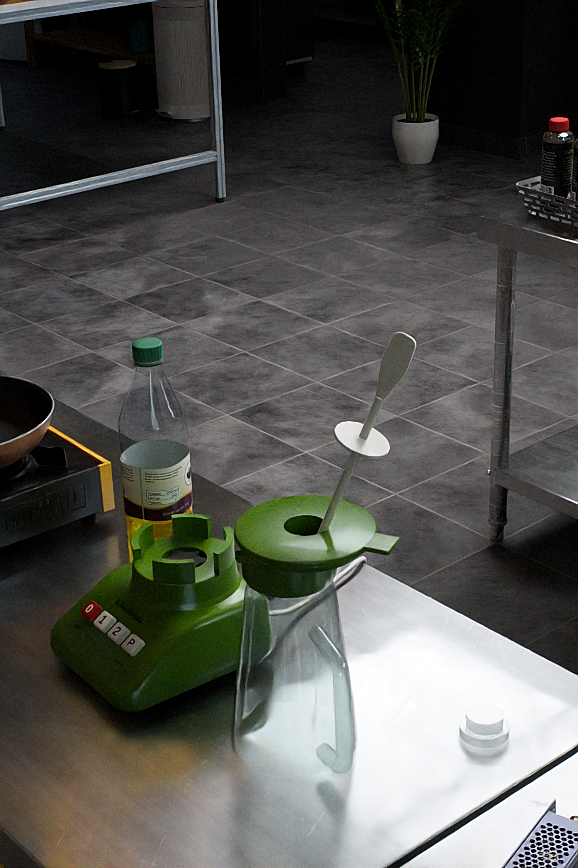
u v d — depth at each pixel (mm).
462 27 6769
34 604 1813
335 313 5005
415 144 6649
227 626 1623
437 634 1727
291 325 4914
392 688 1631
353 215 6031
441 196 6246
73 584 1853
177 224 5985
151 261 5565
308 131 7352
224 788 1483
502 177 6488
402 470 3917
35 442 1909
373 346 4723
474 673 1653
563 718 1573
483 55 6723
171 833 1424
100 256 5636
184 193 6397
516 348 4675
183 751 1540
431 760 1515
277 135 7295
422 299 5106
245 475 3916
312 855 1390
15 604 1814
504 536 3579
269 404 4332
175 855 1396
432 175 6550
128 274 5435
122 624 1628
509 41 6584
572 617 3243
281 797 1468
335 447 4056
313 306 5073
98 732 1573
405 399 4338
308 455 4015
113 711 1607
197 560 1664
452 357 4621
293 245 5694
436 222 5913
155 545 1695
